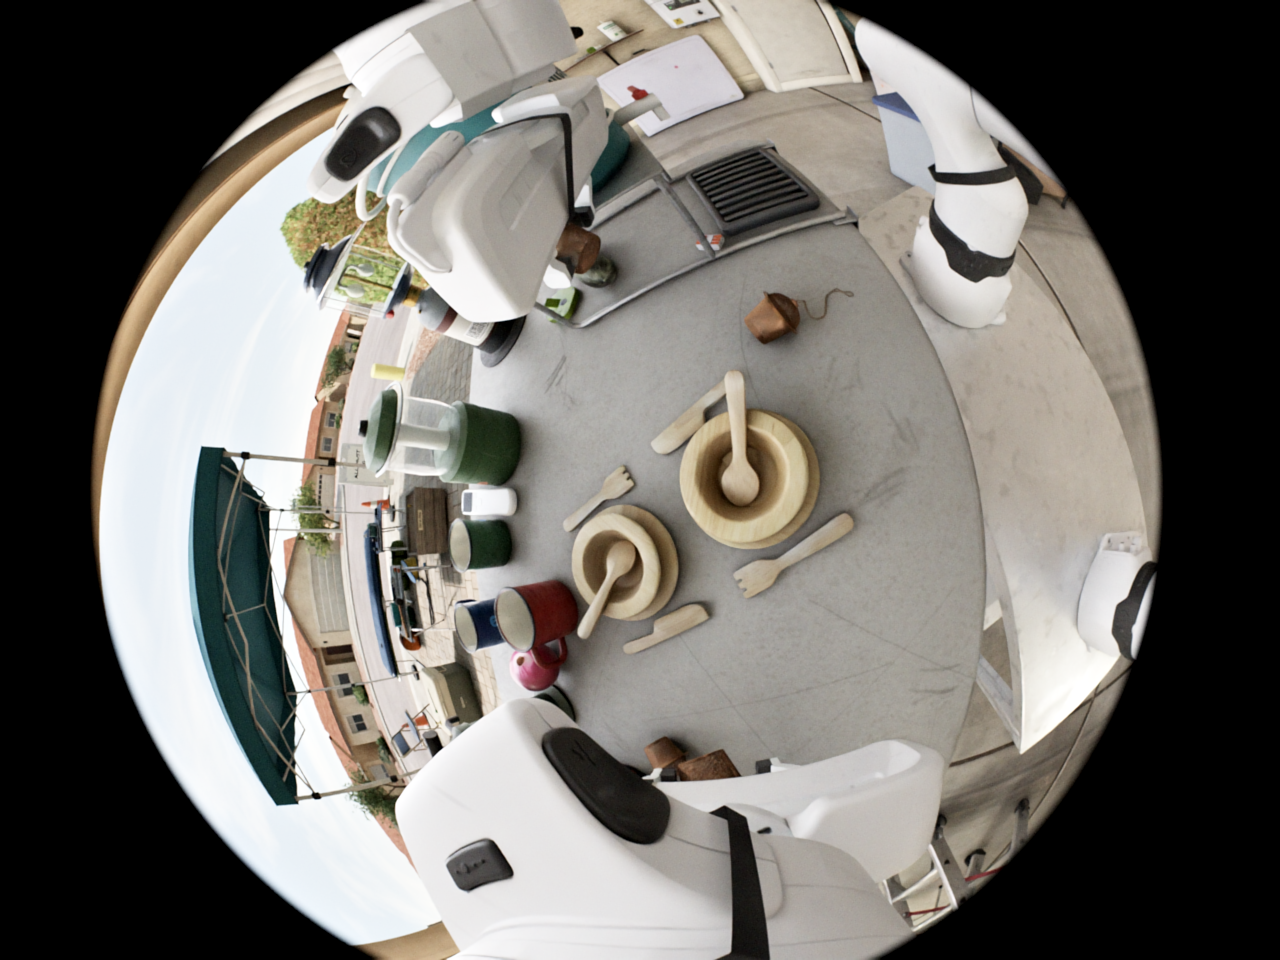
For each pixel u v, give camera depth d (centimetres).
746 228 26.1
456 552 46.6
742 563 27.4
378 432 29.6
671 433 31.7
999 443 18.1
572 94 6.0
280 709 118.1
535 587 37.0
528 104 6.4
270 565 189.4
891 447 19.8
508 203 8.4
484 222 7.6
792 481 22.0
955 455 16.0
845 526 21.5
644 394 34.7
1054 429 11.0
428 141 9.2
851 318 21.3
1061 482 10.5
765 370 26.7
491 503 48.2
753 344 27.3
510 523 48.5
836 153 61.1
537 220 10.4
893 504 19.6
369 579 268.4
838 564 22.2
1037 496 13.8
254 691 89.2
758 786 8.6
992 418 18.6
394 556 294.8
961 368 21.0
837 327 22.2
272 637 165.7
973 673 12.0
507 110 6.5
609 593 31.7
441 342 285.4
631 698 33.4
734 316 28.4
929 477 17.6
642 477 34.3
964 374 20.8
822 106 51.0
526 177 8.4
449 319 43.2
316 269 21.0
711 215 27.8
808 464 23.2
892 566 19.2
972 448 20.9
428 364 304.7
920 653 16.2
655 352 34.0
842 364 22.2
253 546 169.5
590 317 39.2
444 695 182.2
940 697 13.7
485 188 6.6
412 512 215.1
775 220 24.3
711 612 28.7
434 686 179.0
